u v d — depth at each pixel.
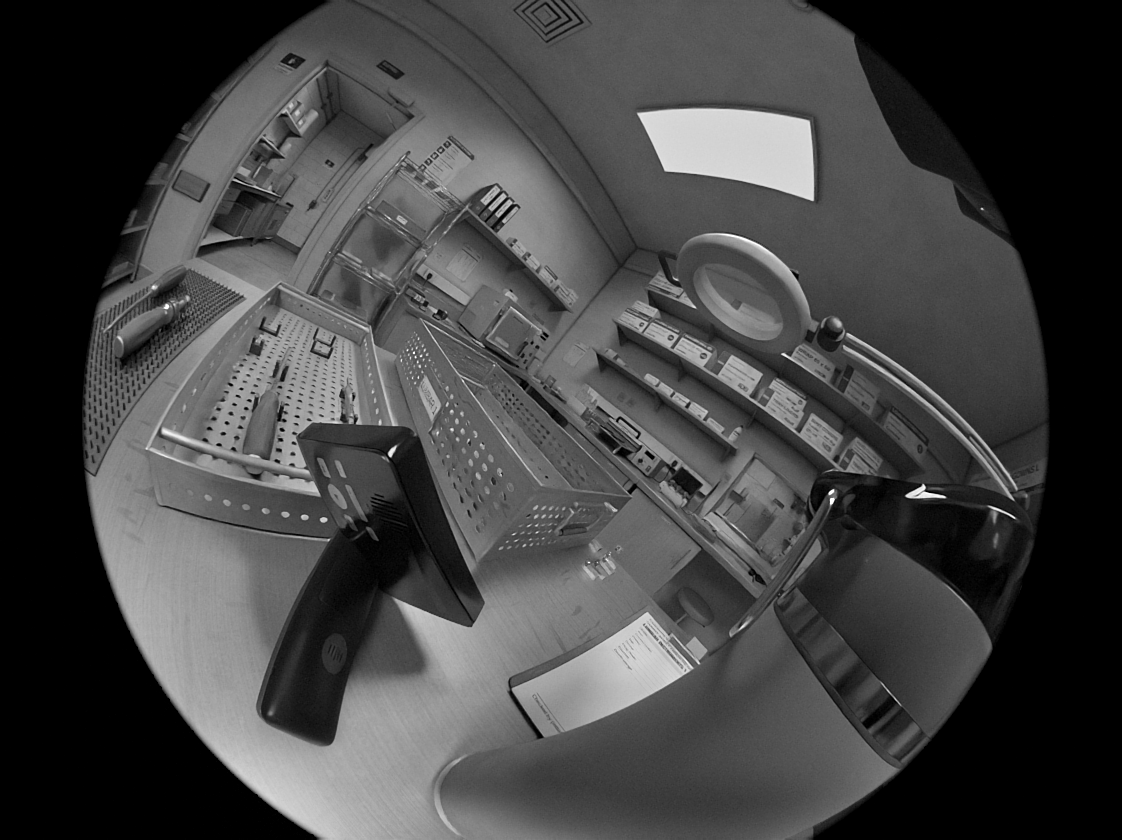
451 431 0.347
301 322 0.346
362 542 0.124
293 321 0.324
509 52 0.743
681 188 1.631
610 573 0.417
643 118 1.086
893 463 1.087
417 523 0.101
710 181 1.362
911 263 0.510
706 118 0.823
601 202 2.354
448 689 0.121
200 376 0.091
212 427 0.103
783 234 1.304
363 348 0.457
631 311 2.446
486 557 0.268
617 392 2.640
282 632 0.057
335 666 0.070
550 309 2.873
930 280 0.432
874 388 1.145
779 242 1.401
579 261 2.703
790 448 1.680
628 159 1.643
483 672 0.152
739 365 1.799
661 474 2.178
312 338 0.344
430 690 0.112
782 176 0.862
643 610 0.367
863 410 1.173
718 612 1.607
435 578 0.115
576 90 1.064
